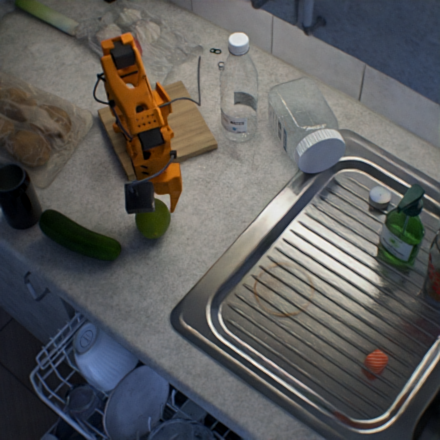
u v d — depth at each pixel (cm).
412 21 72.9
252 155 134.5
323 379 112.5
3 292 180.3
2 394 203.7
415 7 71.2
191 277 121.5
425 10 70.6
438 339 115.4
